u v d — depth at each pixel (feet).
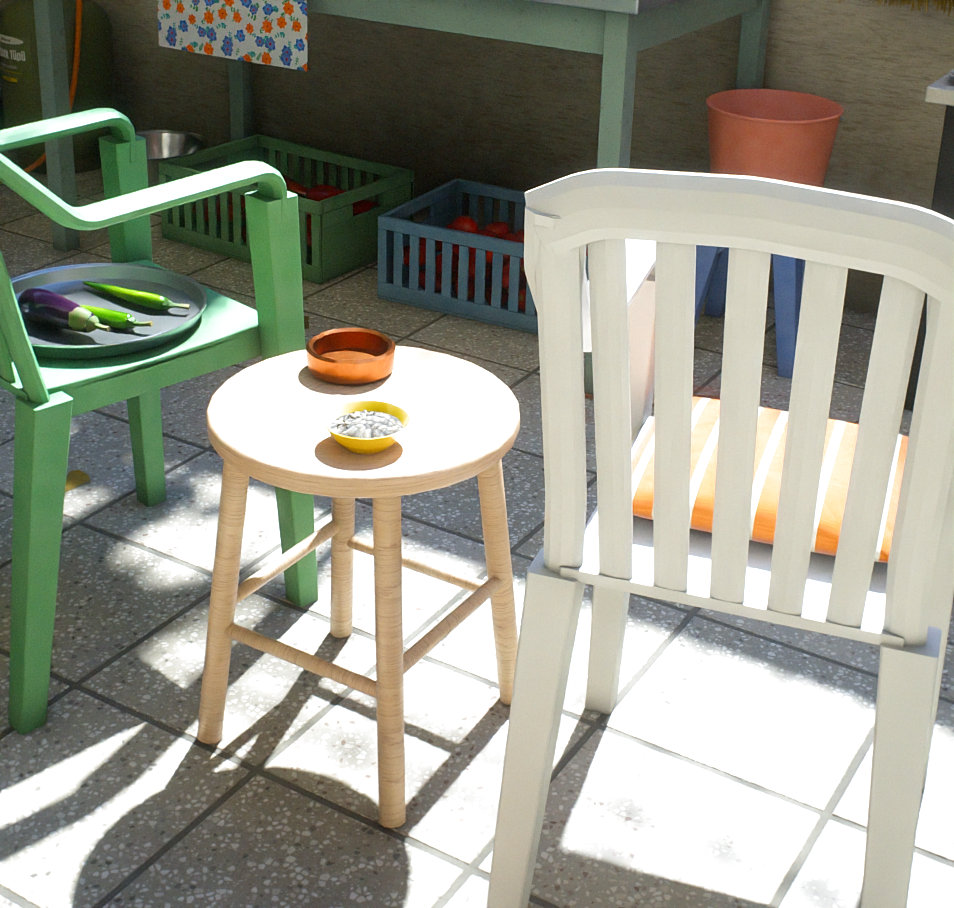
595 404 4.283
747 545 4.321
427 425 5.436
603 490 4.426
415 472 5.095
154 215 12.165
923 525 4.068
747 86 10.227
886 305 3.794
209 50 9.712
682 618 6.855
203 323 6.416
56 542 5.830
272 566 5.999
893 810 4.395
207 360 6.264
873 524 4.162
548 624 4.650
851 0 9.965
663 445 4.231
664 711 6.203
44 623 5.886
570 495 4.449
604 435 4.321
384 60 12.127
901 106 10.000
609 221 3.887
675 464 4.250
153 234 11.717
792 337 9.378
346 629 6.619
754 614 4.436
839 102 10.218
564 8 8.463
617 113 8.447
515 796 4.806
